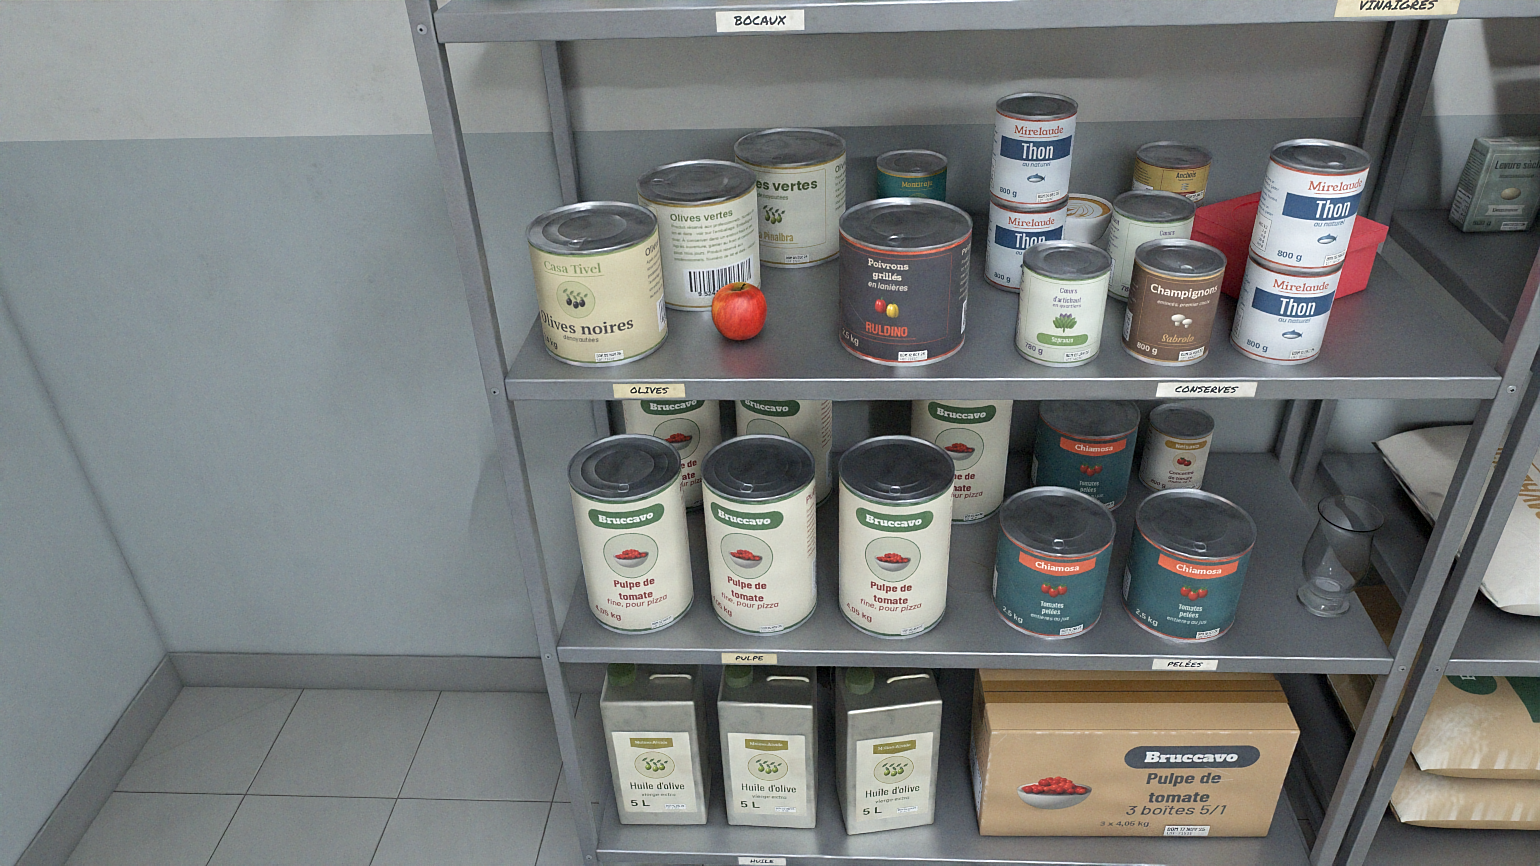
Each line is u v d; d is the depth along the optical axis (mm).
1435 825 1747
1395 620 1851
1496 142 1513
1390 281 1447
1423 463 1691
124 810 2109
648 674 1735
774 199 1498
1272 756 1678
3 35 1624
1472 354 1281
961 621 1570
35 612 1947
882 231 1273
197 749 2229
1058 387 1276
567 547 2107
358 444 2000
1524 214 1546
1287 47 1531
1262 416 1861
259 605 2239
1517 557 1492
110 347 1915
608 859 1819
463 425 1964
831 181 1504
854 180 1673
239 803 2113
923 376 1284
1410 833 1780
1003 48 1554
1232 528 1490
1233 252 1401
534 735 2228
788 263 1546
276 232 1776
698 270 1414
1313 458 1867
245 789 2140
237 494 2081
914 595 1504
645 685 1715
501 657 2277
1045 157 1357
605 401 1885
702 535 1757
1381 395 1258
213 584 2214
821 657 1536
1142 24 1051
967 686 2082
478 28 1088
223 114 1672
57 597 2002
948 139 1630
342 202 1740
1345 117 1580
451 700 2317
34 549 1945
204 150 1705
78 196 1760
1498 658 1473
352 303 1840
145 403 1977
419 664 2296
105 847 2039
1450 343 1304
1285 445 1856
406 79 1626
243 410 1973
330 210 1749
